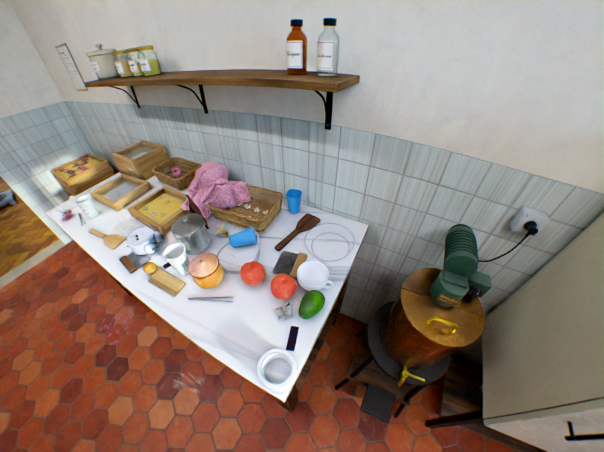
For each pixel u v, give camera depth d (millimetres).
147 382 1224
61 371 1212
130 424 1050
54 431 977
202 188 1098
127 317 1537
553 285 621
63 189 1881
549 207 597
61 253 1994
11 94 1389
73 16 1012
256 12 650
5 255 1948
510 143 560
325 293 744
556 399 466
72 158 1931
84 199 1007
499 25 425
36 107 1555
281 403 978
